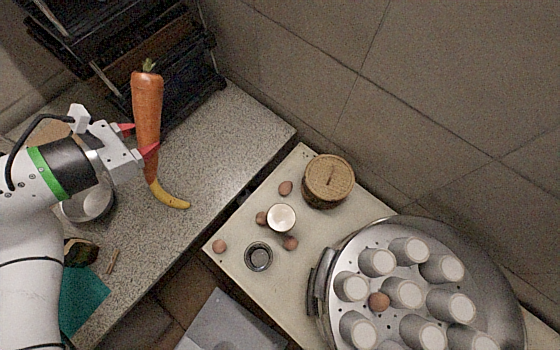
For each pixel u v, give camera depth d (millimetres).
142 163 522
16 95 888
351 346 624
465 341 574
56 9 557
